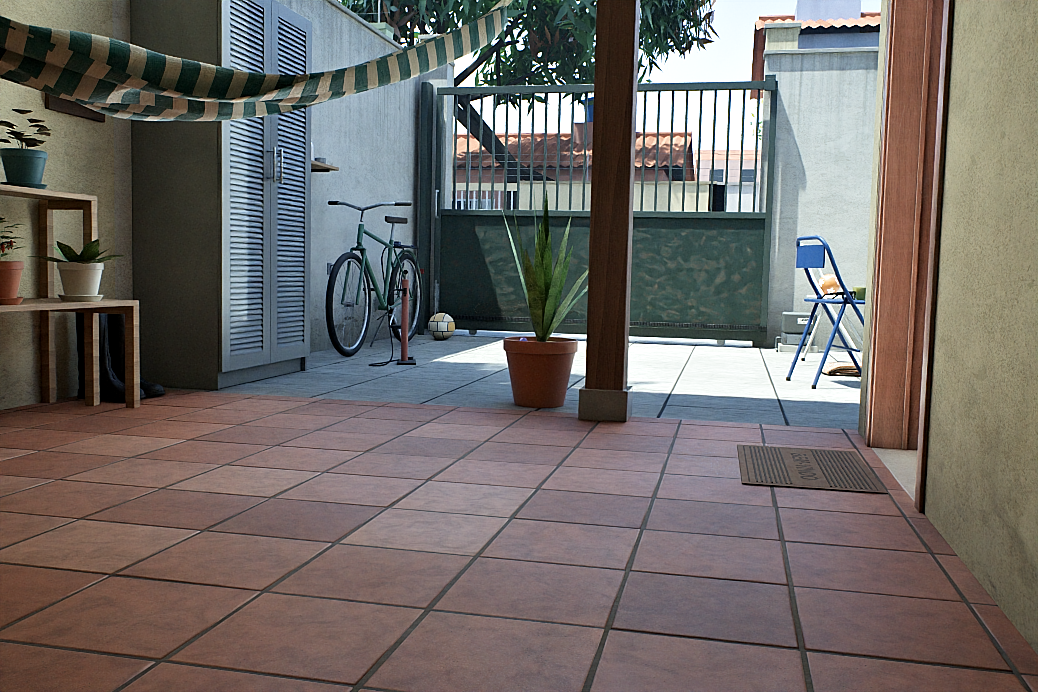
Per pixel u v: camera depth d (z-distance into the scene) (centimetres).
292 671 132.2
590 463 280.4
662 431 339.9
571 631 149.2
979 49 195.0
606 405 359.1
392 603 159.9
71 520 205.5
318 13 600.5
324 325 628.9
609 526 212.0
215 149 411.3
